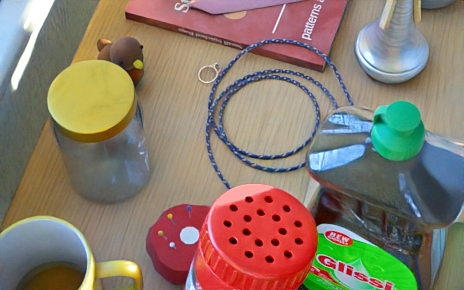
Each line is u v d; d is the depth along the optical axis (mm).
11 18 815
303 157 866
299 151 870
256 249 621
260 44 912
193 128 883
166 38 936
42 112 1005
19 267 772
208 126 878
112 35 938
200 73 914
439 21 943
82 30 1070
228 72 914
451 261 813
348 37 934
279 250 624
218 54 925
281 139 876
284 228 637
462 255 815
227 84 907
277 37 920
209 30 925
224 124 885
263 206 644
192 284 667
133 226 833
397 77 882
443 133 877
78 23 1052
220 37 921
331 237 671
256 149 871
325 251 693
